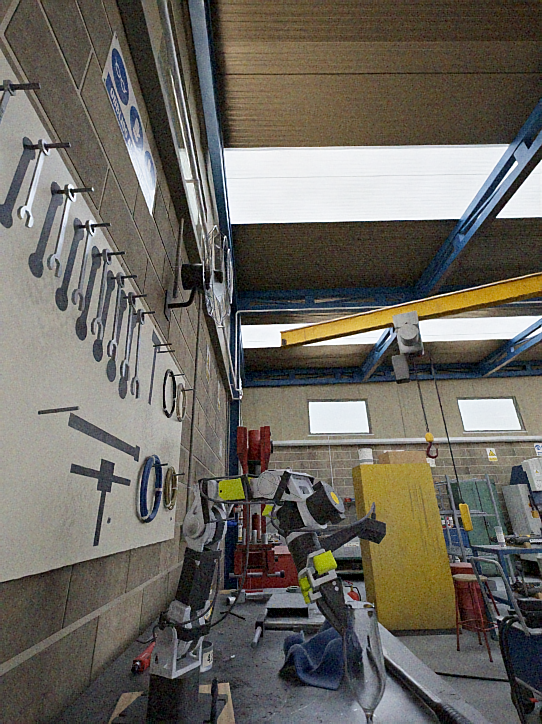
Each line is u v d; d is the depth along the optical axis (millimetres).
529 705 2328
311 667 833
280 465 8298
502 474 8324
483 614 3954
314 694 745
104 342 933
